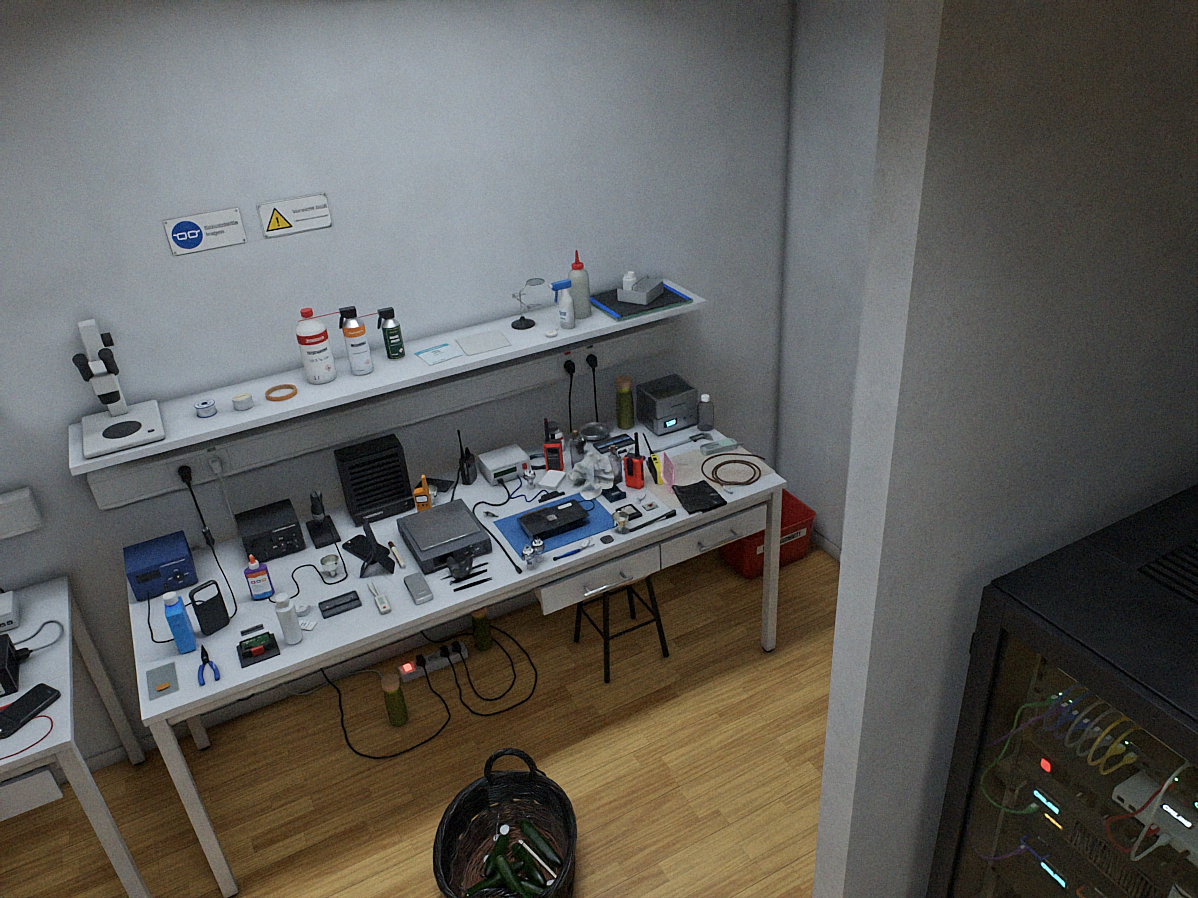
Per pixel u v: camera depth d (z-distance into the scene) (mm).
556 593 2774
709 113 3185
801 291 3581
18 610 2622
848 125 3096
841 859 2092
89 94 2311
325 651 2448
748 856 2692
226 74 2436
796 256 3547
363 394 2705
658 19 2951
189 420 2596
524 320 3053
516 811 2798
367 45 2571
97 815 2337
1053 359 1641
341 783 3006
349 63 2568
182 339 2664
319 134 2608
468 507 3013
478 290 3048
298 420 2895
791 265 3591
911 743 1988
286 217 2657
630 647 3485
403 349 2880
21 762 2165
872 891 2204
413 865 2728
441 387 3064
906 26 1255
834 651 1868
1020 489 1769
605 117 3005
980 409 1600
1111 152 1477
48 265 2425
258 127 2526
